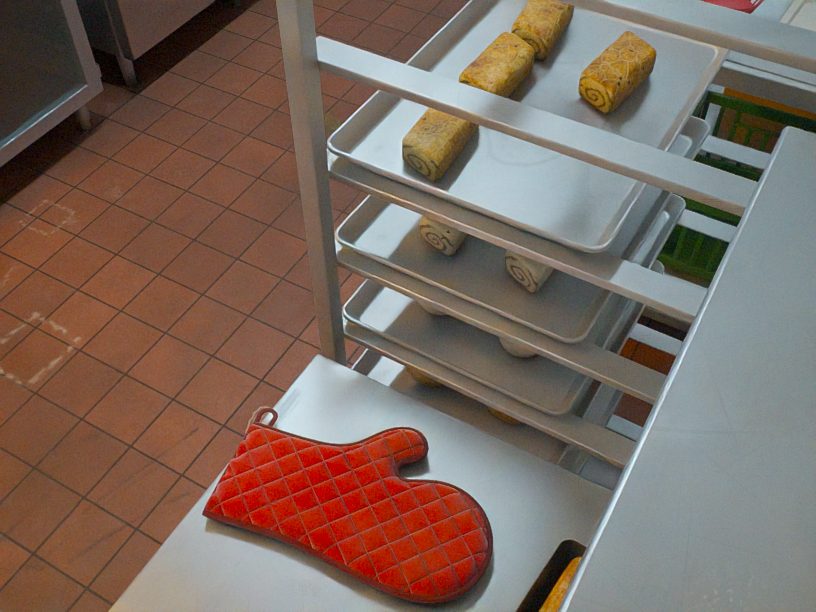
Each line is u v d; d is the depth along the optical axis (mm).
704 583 335
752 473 367
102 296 2323
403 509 901
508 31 1143
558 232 895
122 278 2366
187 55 3069
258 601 867
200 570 889
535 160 971
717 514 354
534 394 1106
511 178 951
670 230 1263
